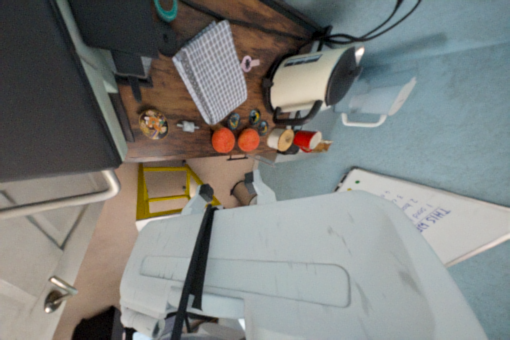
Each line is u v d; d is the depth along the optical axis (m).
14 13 0.080
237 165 1.681
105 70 0.203
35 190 0.446
